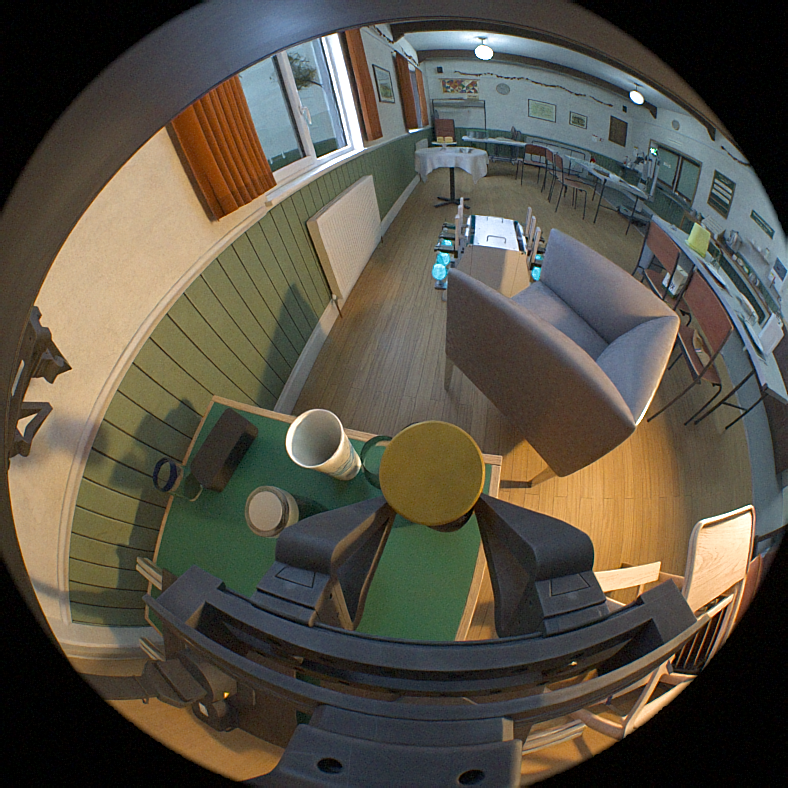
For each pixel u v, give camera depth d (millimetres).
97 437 390
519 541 62
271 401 1229
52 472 215
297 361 1405
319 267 1449
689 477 714
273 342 1182
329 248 1358
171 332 637
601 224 2293
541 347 551
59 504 213
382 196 2186
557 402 582
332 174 1301
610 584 455
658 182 2197
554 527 62
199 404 795
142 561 336
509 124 3626
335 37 595
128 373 497
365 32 747
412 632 293
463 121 3954
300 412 1384
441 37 1293
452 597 320
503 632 56
